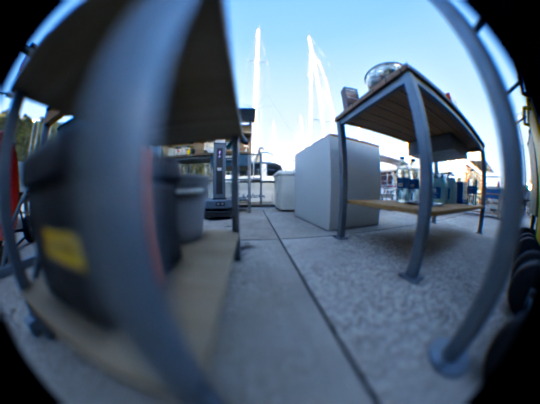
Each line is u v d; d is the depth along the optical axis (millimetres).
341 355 179
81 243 83
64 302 76
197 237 501
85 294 81
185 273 277
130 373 55
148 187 63
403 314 227
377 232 964
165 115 341
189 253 382
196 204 473
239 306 351
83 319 82
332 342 216
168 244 275
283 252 734
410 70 263
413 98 297
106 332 86
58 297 74
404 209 450
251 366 176
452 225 842
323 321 282
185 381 54
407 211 435
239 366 175
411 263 365
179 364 57
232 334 253
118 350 73
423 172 329
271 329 272
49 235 68
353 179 1094
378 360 141
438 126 517
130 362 67
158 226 243
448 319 137
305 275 509
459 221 931
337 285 424
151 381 57
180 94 261
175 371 50
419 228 350
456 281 233
